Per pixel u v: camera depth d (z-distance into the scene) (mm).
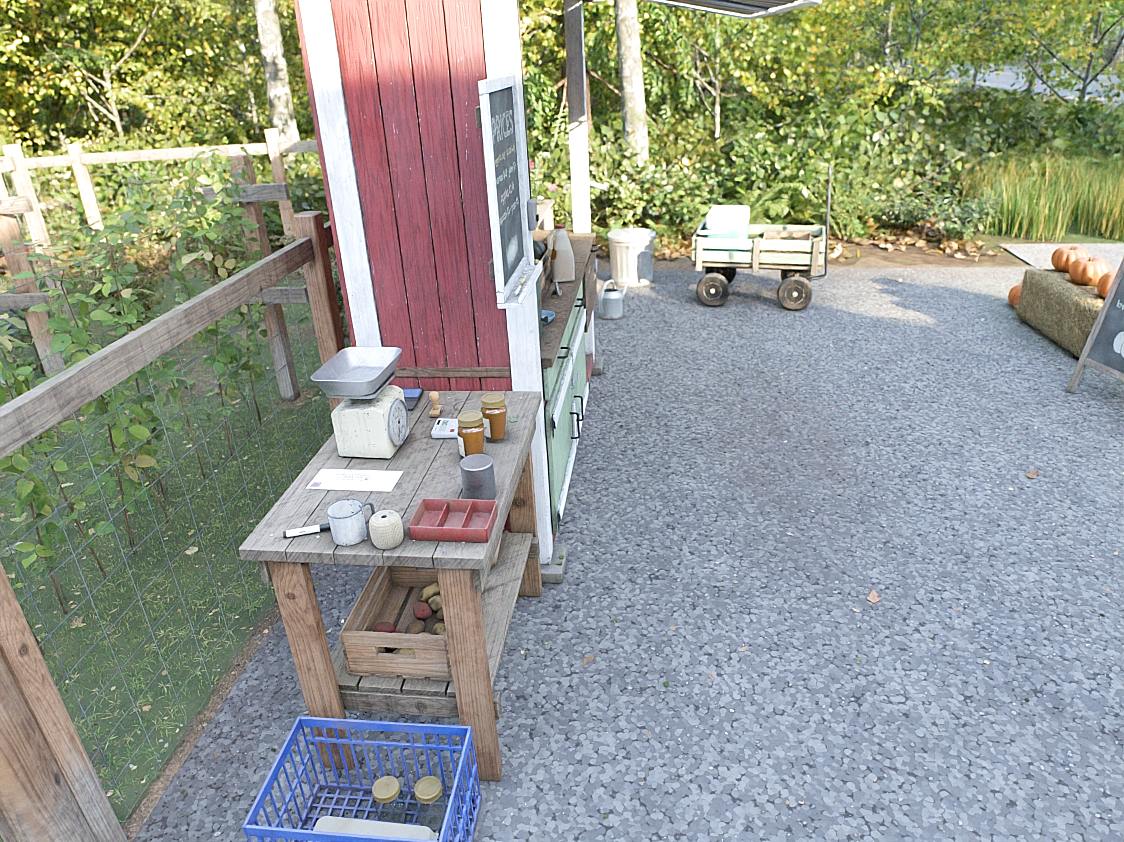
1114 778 2009
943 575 2823
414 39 2180
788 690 2370
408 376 2656
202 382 4918
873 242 7220
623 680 2446
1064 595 2682
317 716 2098
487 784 2120
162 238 8932
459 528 1778
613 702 2366
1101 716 2197
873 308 5557
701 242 5591
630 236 6169
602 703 2365
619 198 7746
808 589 2798
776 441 3823
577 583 2901
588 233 4343
